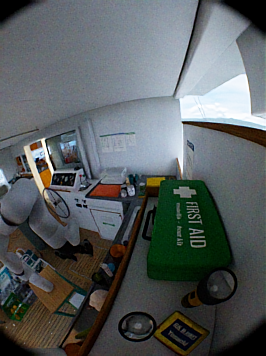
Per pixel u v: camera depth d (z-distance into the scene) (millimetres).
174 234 220
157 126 1563
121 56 365
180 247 188
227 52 187
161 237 220
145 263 256
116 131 1778
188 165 725
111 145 1911
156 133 1614
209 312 95
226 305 76
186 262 157
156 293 177
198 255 162
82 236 2028
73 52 260
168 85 849
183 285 178
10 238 1822
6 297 494
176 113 1394
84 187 1848
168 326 91
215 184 284
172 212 280
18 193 174
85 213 1931
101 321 112
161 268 169
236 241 139
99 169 2132
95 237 1992
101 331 98
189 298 112
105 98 1164
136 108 1527
